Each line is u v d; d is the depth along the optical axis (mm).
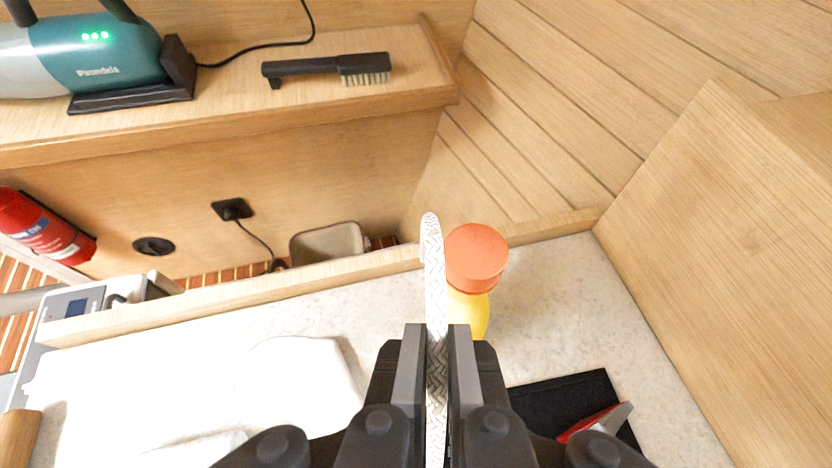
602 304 333
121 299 645
